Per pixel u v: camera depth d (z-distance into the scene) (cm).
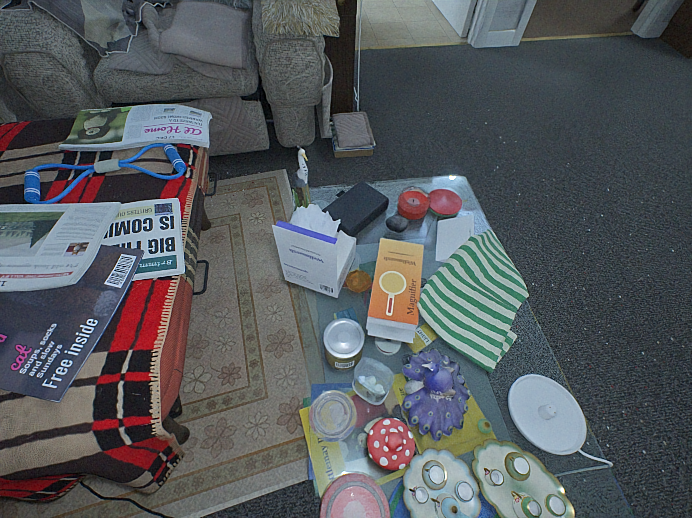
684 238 136.6
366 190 87.1
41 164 84.7
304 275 71.1
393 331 68.7
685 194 150.6
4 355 56.6
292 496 86.8
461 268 75.3
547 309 117.8
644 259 130.4
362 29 236.3
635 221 141.2
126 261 65.8
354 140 155.5
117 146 87.0
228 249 128.7
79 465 53.6
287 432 94.3
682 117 183.4
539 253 131.2
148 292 66.3
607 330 113.8
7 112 119.5
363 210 83.2
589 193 150.0
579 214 142.9
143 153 87.6
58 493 67.1
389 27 238.8
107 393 55.4
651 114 184.6
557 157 163.3
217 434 93.7
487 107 185.9
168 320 64.1
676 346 111.2
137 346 60.2
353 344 60.1
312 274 69.4
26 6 108.4
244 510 85.0
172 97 123.7
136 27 124.9
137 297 65.3
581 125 178.0
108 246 67.4
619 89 198.2
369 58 213.8
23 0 107.7
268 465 89.9
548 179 154.6
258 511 85.0
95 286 63.2
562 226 139.0
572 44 228.8
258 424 95.3
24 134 91.0
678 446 94.9
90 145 85.9
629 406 100.5
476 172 156.4
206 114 102.6
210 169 154.3
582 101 190.6
